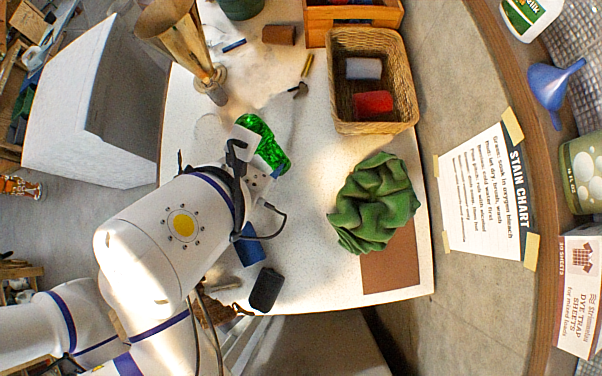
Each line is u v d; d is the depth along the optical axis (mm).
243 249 464
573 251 168
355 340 891
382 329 1110
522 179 248
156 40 322
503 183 289
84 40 638
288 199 533
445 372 438
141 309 165
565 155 191
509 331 256
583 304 140
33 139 574
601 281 121
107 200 1414
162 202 182
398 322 841
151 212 168
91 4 1800
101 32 638
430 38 421
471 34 291
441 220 500
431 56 437
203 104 566
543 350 185
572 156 179
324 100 565
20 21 817
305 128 555
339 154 546
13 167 1348
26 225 1372
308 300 502
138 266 135
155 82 1101
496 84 270
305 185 537
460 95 368
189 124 559
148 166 1111
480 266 353
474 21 277
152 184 1430
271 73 576
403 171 458
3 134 982
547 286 205
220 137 553
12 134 1102
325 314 1237
